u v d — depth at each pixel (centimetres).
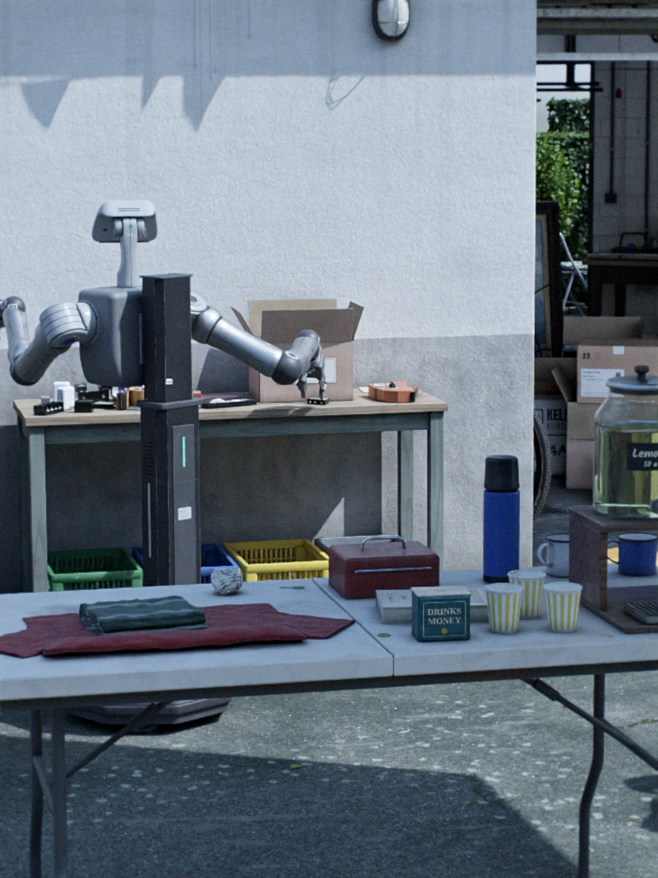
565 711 653.9
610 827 549.3
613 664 429.4
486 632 432.3
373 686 419.4
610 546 895.4
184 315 628.2
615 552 830.1
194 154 731.0
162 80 725.4
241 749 617.2
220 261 737.8
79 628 433.0
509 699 667.4
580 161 1898.5
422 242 751.9
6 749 618.4
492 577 475.3
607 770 596.1
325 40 735.2
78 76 719.4
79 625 436.0
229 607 452.4
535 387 1078.1
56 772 416.8
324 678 413.1
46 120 719.1
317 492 755.9
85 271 728.5
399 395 712.1
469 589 454.1
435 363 758.7
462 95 747.9
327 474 755.8
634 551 481.4
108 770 598.4
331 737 628.4
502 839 540.8
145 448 629.8
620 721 643.1
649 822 552.9
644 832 545.4
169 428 626.4
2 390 728.0
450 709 656.8
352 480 758.0
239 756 610.6
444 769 597.7
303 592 468.5
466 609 424.9
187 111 728.6
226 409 700.2
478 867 521.1
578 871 501.3
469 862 524.5
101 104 722.2
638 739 624.9
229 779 589.9
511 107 752.1
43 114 718.6
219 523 750.0
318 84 736.8
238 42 729.1
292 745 620.8
